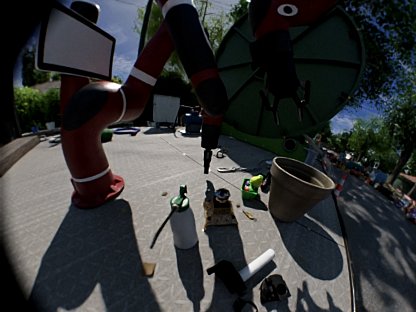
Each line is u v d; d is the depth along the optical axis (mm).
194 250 245
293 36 906
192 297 150
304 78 1075
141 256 180
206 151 451
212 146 452
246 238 319
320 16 128
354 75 775
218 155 893
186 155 756
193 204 387
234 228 343
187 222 207
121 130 940
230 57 1476
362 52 603
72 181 177
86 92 118
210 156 435
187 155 760
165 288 147
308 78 1051
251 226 366
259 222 390
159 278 159
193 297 151
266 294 172
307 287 202
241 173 715
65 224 118
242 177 670
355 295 159
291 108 1268
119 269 133
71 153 138
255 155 1167
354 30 551
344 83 863
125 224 225
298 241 340
